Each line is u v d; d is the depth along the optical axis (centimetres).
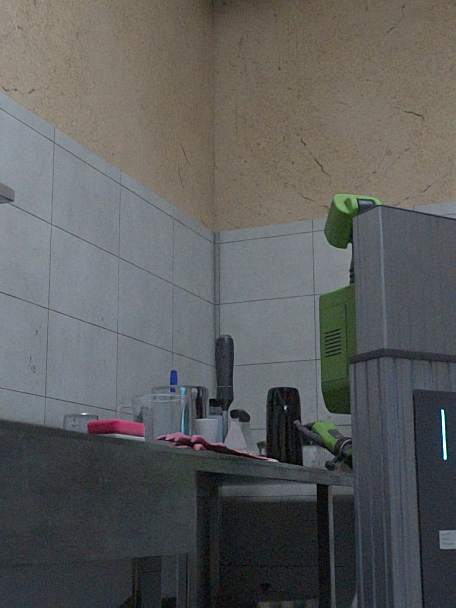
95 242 303.9
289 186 384.8
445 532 174.6
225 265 388.8
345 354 192.7
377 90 377.8
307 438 249.6
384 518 171.5
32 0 283.2
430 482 175.1
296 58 394.8
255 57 402.5
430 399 178.8
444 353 184.9
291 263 377.6
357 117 378.9
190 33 389.9
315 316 369.3
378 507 172.8
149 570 317.5
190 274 368.2
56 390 275.9
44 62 286.3
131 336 320.3
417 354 179.3
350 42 386.5
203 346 373.5
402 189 365.8
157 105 355.4
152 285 337.8
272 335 374.8
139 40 346.4
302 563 352.8
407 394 176.6
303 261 375.7
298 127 388.3
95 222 305.0
